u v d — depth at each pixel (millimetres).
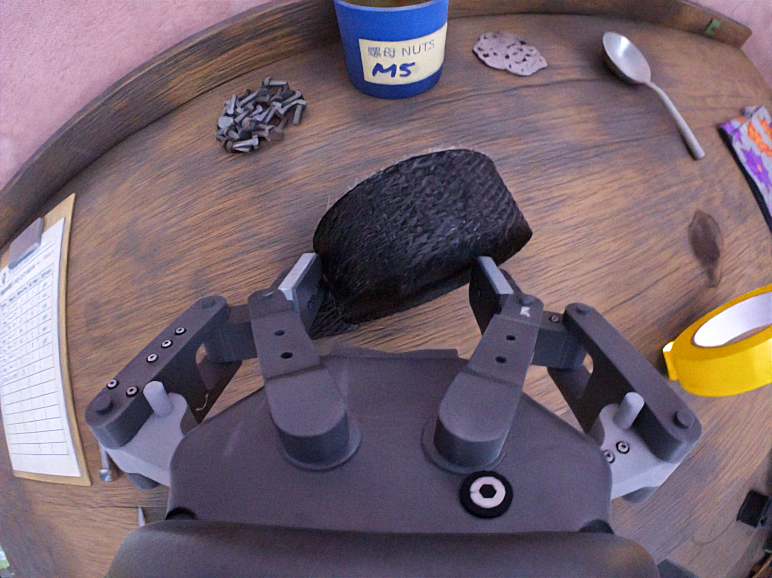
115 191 232
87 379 192
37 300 206
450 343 187
